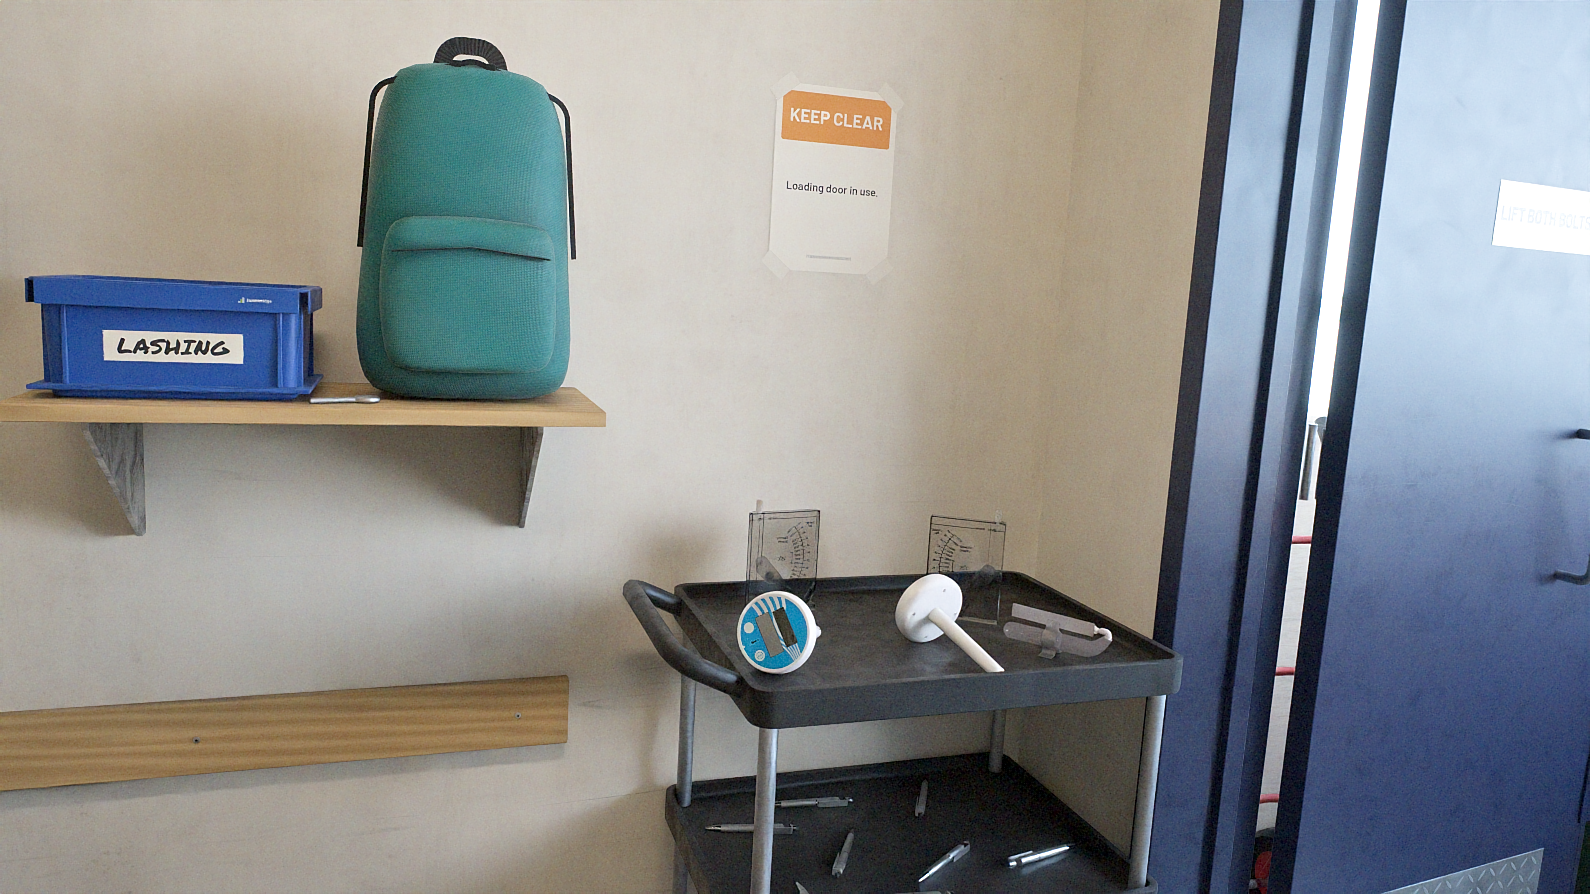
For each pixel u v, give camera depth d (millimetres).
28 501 1473
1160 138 1683
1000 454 1955
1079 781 1877
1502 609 1835
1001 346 1922
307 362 1469
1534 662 1899
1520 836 1964
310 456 1580
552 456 1694
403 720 1659
